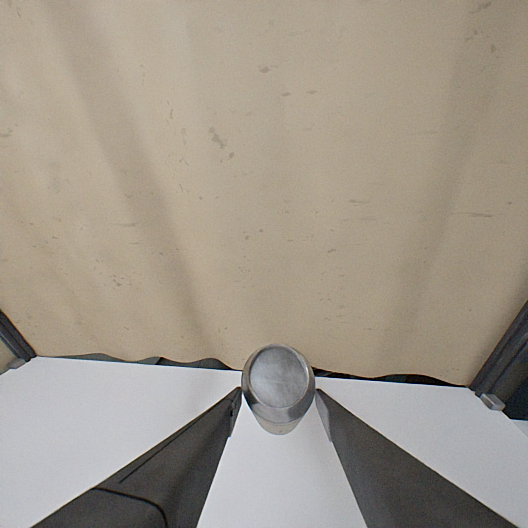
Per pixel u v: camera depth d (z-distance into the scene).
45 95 0.236
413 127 0.203
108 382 0.386
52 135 0.256
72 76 0.218
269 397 0.115
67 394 0.366
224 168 0.241
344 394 0.343
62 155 0.266
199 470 0.063
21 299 0.391
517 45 0.177
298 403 0.109
